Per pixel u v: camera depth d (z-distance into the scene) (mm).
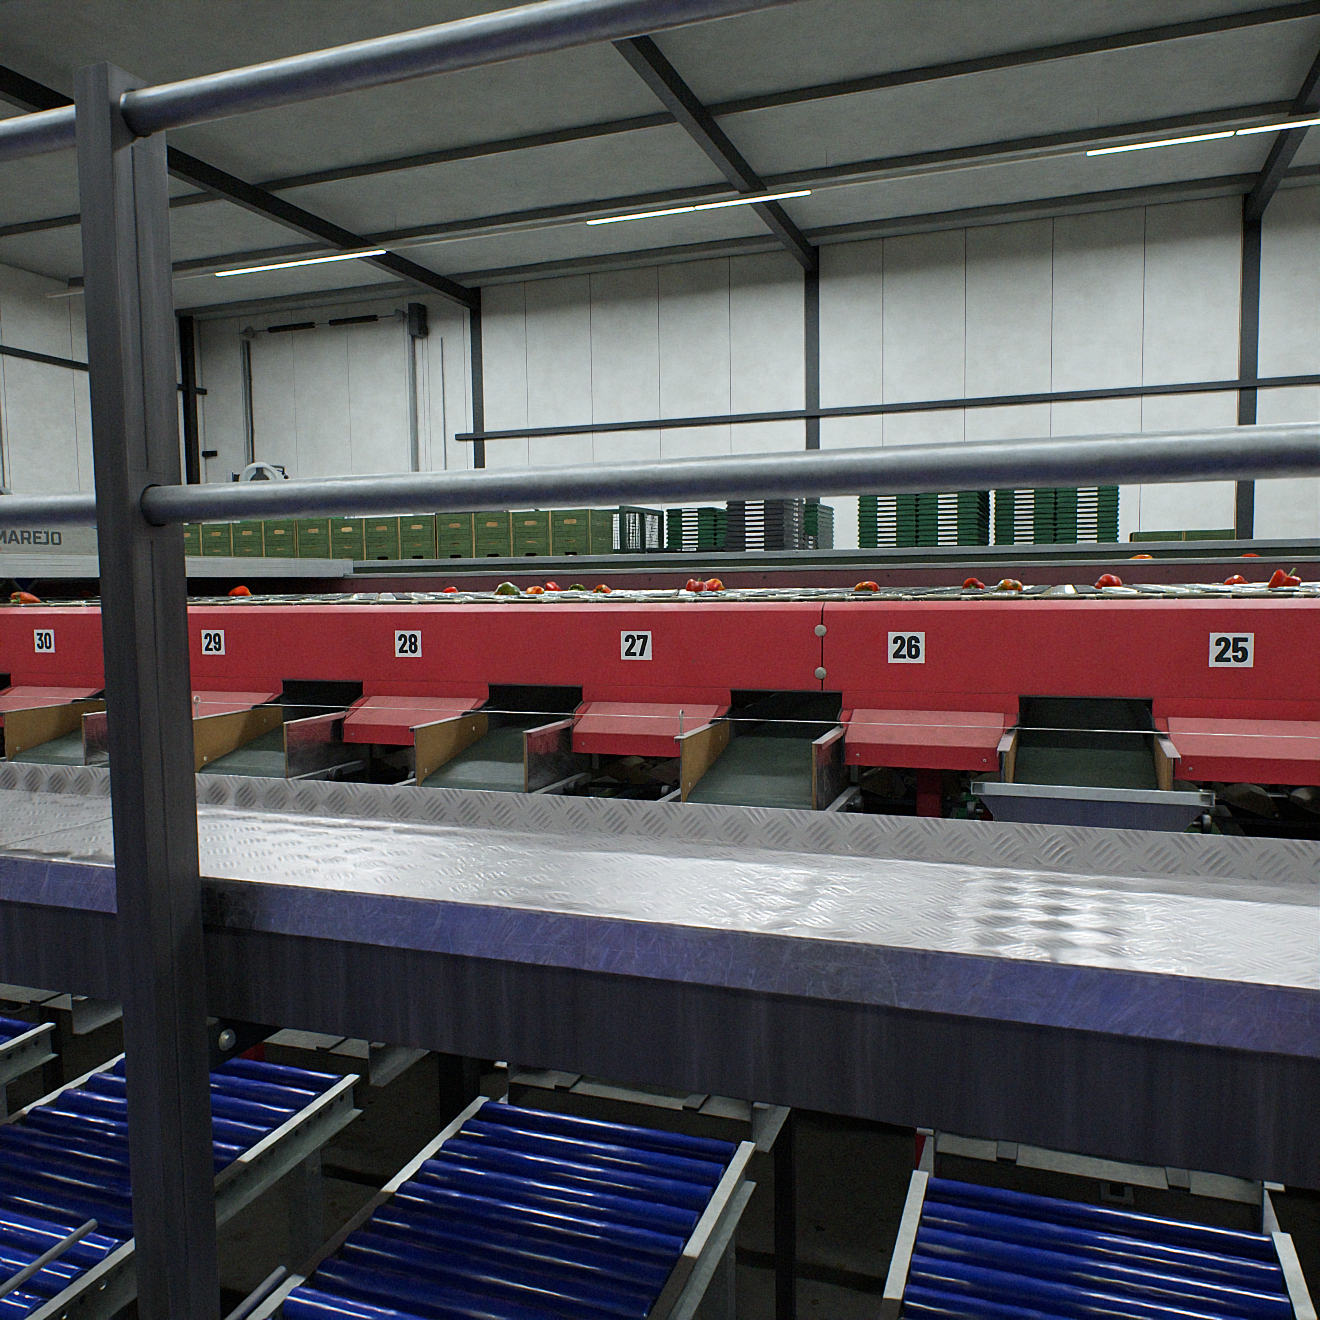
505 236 13139
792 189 10733
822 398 13798
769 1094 1117
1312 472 846
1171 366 12402
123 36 8250
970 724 2731
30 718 3515
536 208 12172
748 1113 1841
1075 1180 3355
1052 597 2772
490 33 1047
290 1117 1869
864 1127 3697
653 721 2988
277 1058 4304
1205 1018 966
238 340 16843
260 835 1811
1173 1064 981
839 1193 3303
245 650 3567
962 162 11001
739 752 2917
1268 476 860
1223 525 12340
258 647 3548
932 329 13273
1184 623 2597
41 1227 1566
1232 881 1459
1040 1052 1020
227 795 2064
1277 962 1154
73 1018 2338
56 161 10639
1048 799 2139
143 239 1234
